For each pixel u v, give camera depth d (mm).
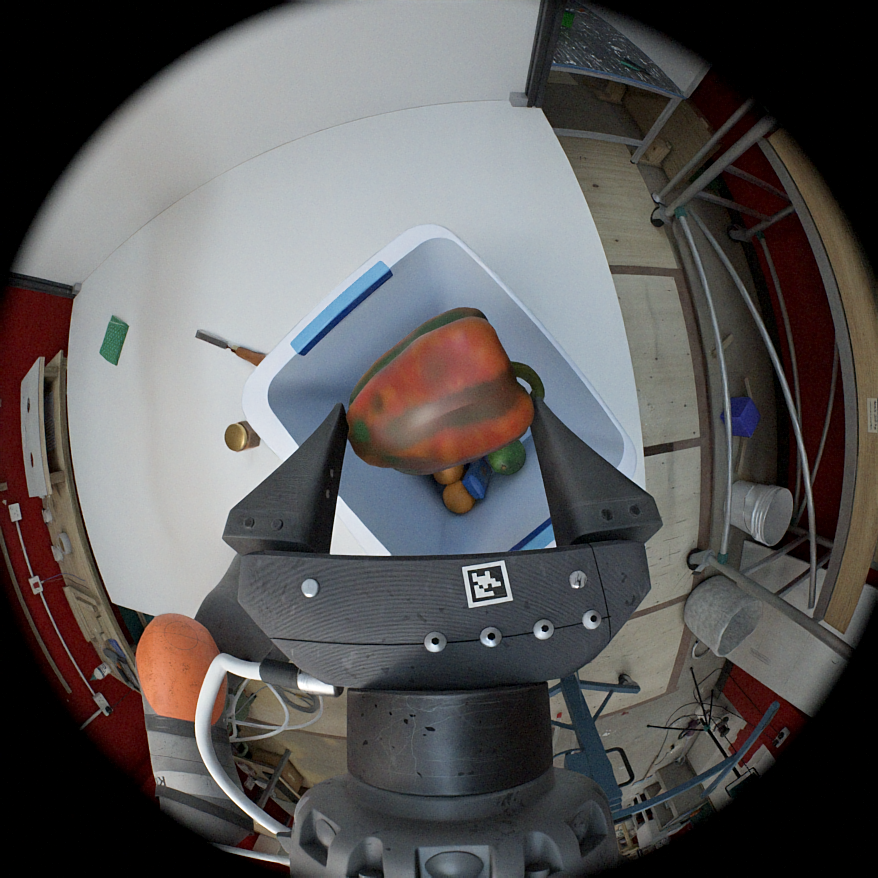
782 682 790
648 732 1578
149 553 714
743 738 953
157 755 153
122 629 1224
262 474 667
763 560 1024
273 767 1504
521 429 145
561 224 591
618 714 1565
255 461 665
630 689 1368
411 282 348
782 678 805
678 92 581
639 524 109
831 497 872
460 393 132
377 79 446
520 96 523
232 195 617
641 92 953
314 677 77
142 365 667
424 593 91
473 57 396
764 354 1332
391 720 62
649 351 1389
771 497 1061
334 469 144
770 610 1105
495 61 408
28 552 638
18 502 637
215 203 620
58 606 751
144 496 698
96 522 730
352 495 332
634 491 119
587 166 1309
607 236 1347
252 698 1638
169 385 665
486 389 133
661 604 1484
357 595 90
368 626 84
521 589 91
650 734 1580
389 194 603
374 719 63
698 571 1337
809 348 969
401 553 329
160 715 204
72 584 855
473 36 321
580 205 583
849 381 424
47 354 903
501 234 601
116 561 735
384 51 352
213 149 498
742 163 878
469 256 288
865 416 362
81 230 430
